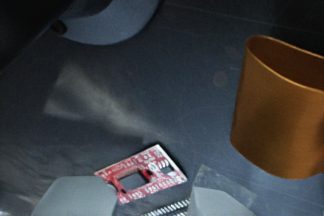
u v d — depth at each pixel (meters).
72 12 0.232
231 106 0.259
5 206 0.393
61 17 0.237
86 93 0.292
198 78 0.256
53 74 0.293
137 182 0.312
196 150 0.285
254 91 0.220
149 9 0.236
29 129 0.329
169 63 0.258
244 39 0.234
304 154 0.225
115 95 0.284
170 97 0.270
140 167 0.307
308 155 0.225
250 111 0.226
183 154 0.290
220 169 0.286
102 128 0.303
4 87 0.315
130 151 0.306
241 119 0.231
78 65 0.282
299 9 0.217
